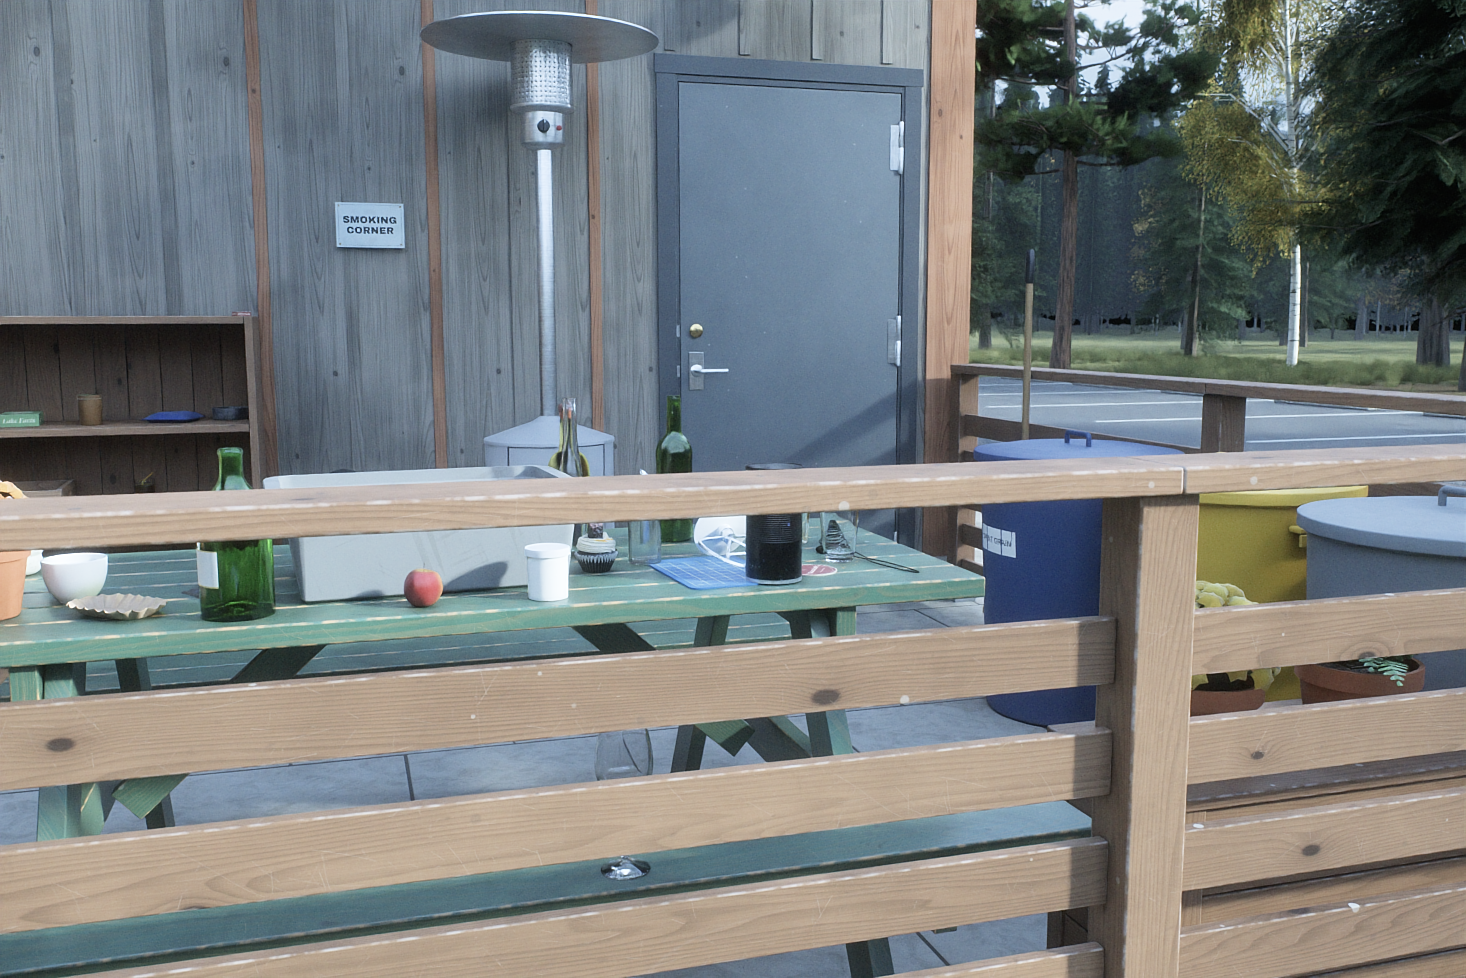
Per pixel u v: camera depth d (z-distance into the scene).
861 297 5.338
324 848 1.436
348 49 4.645
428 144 4.760
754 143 5.123
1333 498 2.968
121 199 4.488
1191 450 3.980
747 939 1.604
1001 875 1.702
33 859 1.348
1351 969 2.049
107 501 1.340
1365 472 1.715
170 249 4.548
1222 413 3.802
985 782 1.678
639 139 4.994
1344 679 2.119
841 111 5.213
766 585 2.212
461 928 1.501
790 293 5.245
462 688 1.459
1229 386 3.722
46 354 4.435
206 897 1.405
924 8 5.271
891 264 5.359
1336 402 3.325
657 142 5.001
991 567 3.899
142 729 1.364
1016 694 3.853
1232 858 1.812
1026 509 3.736
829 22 5.160
